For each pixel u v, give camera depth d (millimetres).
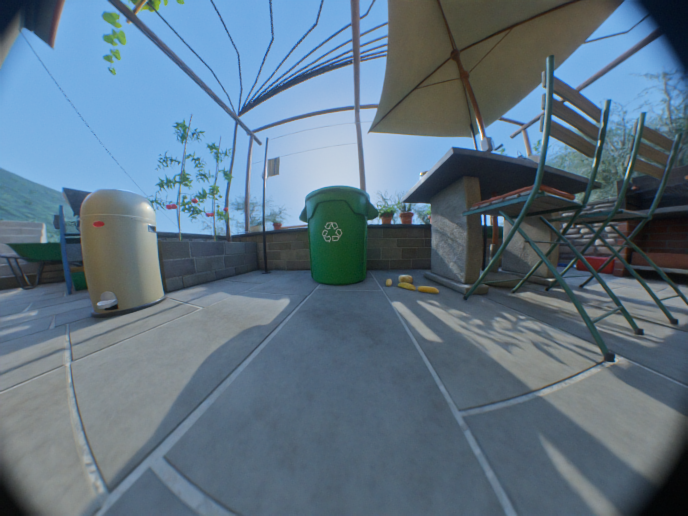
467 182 561
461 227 636
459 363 222
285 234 1658
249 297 708
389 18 340
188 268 844
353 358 292
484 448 73
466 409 130
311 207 950
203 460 74
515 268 744
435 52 557
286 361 280
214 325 399
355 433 132
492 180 542
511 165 380
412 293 712
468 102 898
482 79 609
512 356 187
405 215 1525
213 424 120
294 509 51
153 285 488
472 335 298
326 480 78
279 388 207
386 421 145
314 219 963
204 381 188
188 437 91
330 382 227
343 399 189
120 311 321
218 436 107
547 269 498
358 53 765
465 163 465
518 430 72
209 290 794
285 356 296
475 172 513
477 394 145
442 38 448
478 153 396
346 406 176
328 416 160
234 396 175
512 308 373
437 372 216
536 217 554
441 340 310
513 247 760
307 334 394
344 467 92
